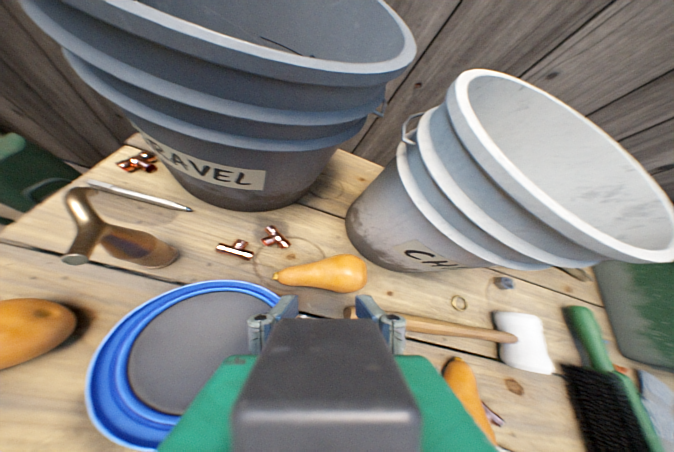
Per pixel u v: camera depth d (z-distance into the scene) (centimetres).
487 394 30.7
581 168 24.7
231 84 11.0
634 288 45.8
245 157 17.6
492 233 15.3
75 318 19.5
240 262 27.8
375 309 13.8
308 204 35.3
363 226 29.2
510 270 44.1
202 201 29.7
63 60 45.0
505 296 40.4
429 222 19.4
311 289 29.2
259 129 14.4
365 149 49.0
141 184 28.1
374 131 44.0
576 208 24.7
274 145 15.9
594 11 23.1
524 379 33.8
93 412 16.4
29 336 15.8
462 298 36.5
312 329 5.9
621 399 30.6
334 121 15.0
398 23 17.2
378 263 32.8
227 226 29.3
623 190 21.9
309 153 19.3
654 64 25.8
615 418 30.4
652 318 41.8
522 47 27.1
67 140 77.0
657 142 33.8
